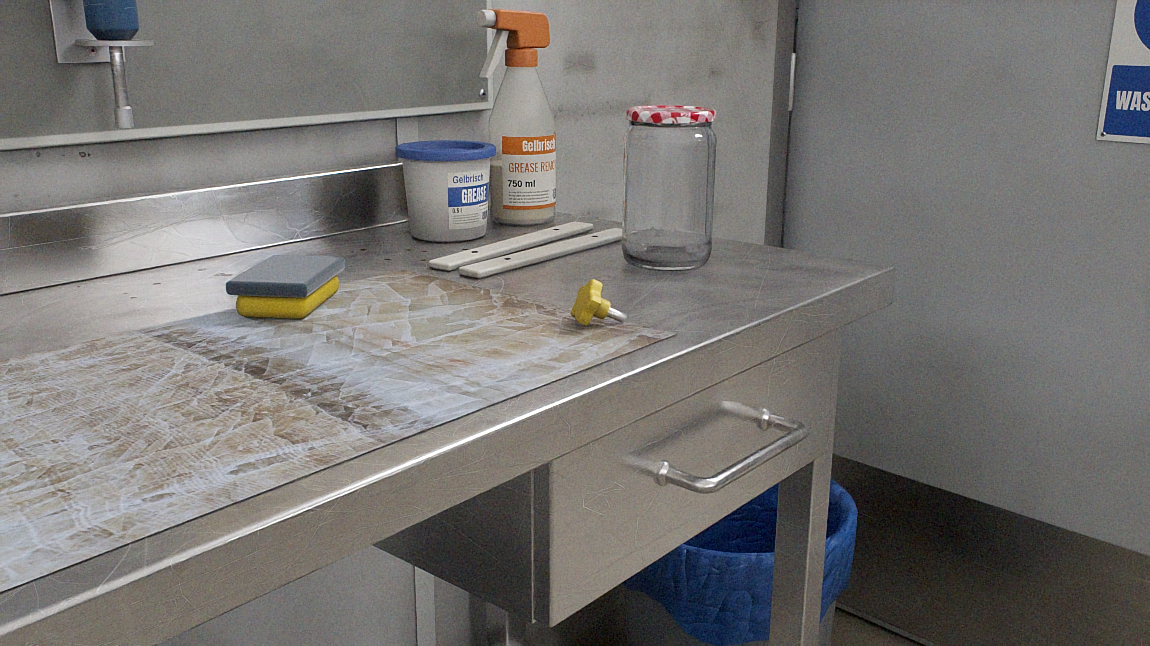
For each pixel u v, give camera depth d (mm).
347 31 1138
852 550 1459
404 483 581
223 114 1044
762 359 870
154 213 1000
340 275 990
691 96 1679
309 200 1130
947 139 1732
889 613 1989
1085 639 1737
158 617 479
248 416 643
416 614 1410
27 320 840
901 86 1769
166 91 995
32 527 505
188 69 1008
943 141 1737
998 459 1780
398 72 1201
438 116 1280
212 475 562
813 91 1885
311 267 877
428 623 1432
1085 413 1666
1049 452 1718
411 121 1246
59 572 467
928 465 1872
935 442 1854
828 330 955
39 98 911
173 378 708
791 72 1895
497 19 1163
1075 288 1638
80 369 724
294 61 1094
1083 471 1686
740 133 1812
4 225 900
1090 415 1661
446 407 660
